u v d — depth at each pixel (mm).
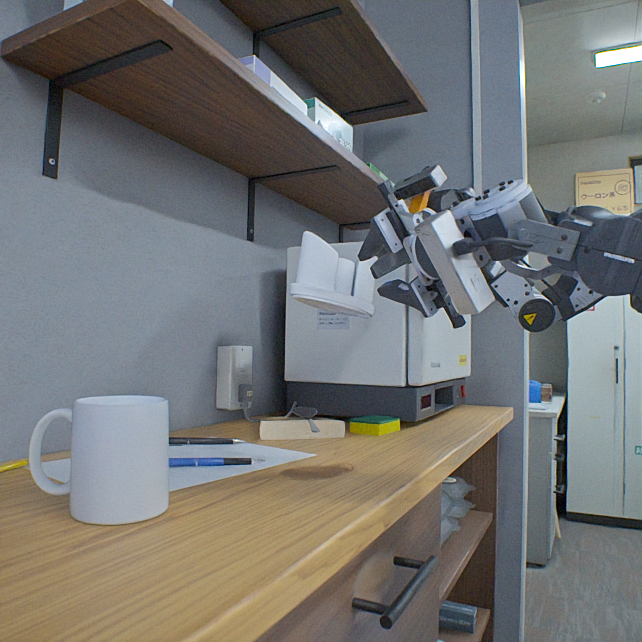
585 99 2955
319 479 572
